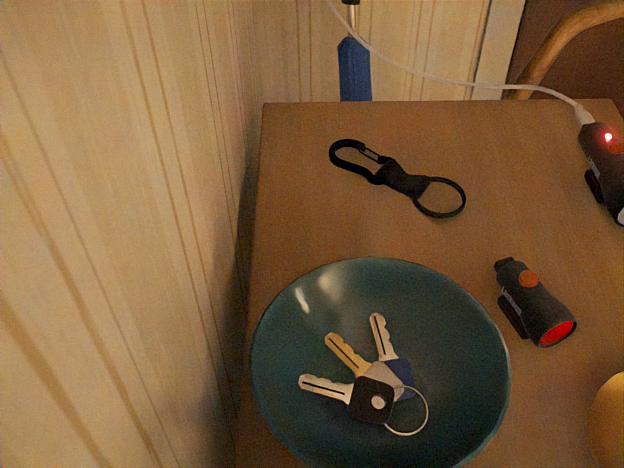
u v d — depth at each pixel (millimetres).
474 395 309
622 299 382
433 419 318
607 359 353
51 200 129
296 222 427
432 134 492
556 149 479
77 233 142
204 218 306
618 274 395
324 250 409
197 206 288
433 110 514
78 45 145
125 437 176
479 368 316
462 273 396
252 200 542
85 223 147
